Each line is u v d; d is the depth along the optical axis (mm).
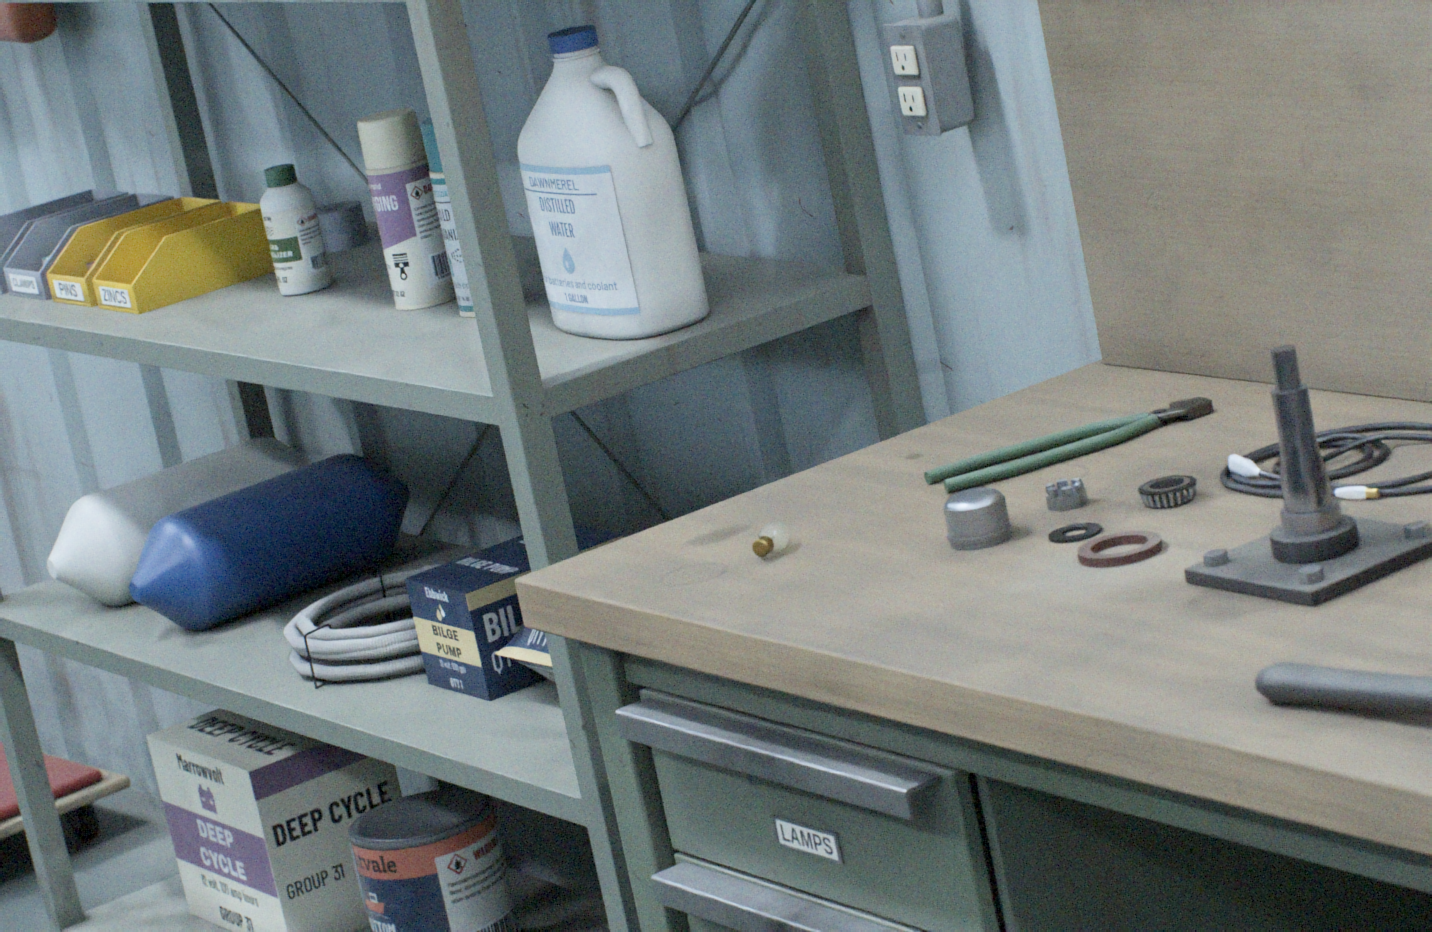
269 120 4970
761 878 3232
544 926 4734
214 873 4927
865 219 3868
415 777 5191
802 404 4152
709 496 4364
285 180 4358
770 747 3095
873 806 2979
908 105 3703
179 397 5446
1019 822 2961
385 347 4009
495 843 4600
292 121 4881
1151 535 3050
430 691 4237
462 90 3606
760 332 3814
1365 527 2945
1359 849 2568
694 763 3254
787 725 3126
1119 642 2837
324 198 4903
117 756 6029
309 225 4365
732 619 3087
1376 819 2480
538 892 4852
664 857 3346
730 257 4100
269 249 4543
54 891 5063
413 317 4129
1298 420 2878
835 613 3047
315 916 4815
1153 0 3422
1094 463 3315
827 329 4071
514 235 4467
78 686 6075
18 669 5007
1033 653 2852
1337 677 2589
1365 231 3287
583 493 4595
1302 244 3357
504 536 4749
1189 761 2623
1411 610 2775
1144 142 3490
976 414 3553
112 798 5987
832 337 4068
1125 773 2687
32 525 6032
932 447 3472
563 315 3881
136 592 4615
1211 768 2605
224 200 5144
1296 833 2618
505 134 4494
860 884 3095
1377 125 3236
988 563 3094
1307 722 2595
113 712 5989
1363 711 2594
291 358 4051
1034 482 3295
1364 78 3232
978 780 2947
